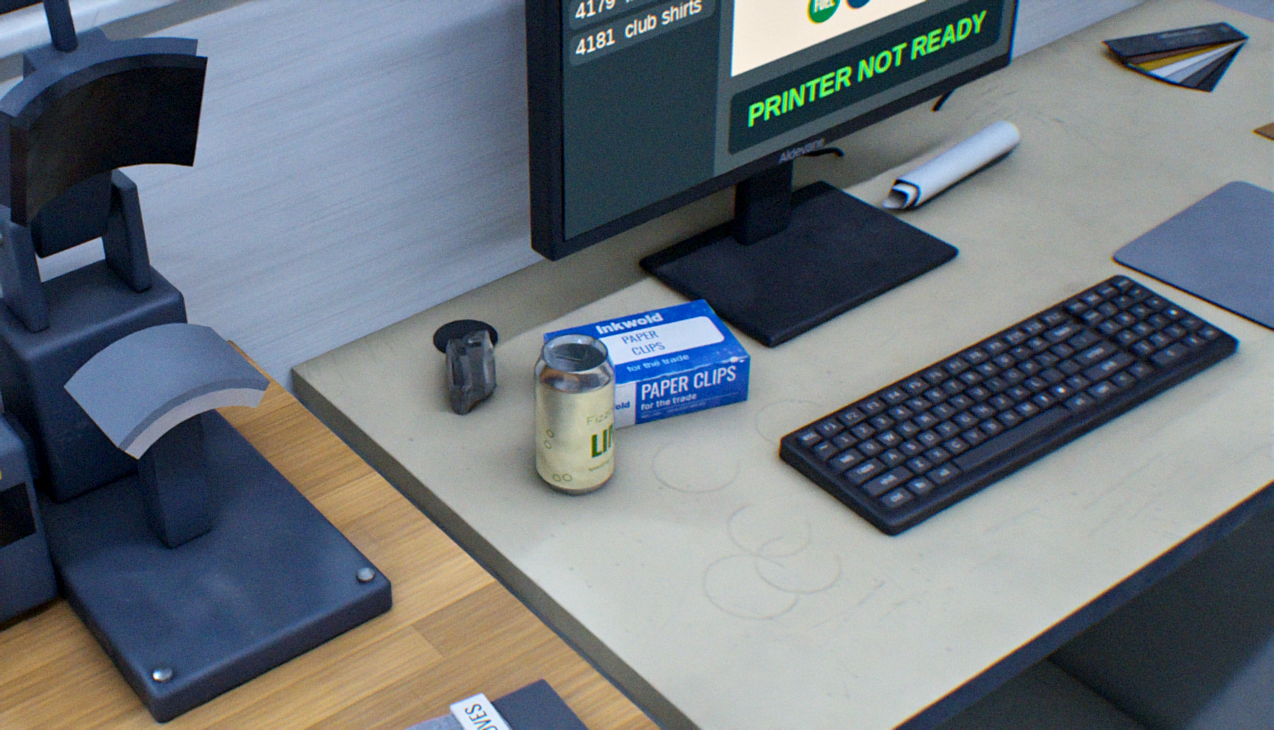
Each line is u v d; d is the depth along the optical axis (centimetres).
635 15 142.5
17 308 128.8
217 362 119.5
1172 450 138.4
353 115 153.6
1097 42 203.3
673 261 168.8
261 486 133.2
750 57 152.2
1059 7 202.9
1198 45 197.2
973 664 121.1
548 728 110.6
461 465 147.1
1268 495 134.4
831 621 126.4
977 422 141.3
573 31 139.6
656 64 146.3
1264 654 185.5
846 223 171.4
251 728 115.6
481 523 140.3
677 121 150.8
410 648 120.5
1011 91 194.8
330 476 138.2
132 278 130.6
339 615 121.1
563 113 143.1
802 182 182.0
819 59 157.3
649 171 151.7
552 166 145.5
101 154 115.9
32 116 106.7
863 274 163.2
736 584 130.9
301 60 147.9
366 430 152.8
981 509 135.0
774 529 135.8
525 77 162.4
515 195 168.6
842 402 148.8
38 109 107.1
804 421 147.1
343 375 160.5
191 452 124.6
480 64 158.8
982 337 154.7
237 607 121.7
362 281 162.9
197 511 127.5
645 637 127.2
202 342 122.3
